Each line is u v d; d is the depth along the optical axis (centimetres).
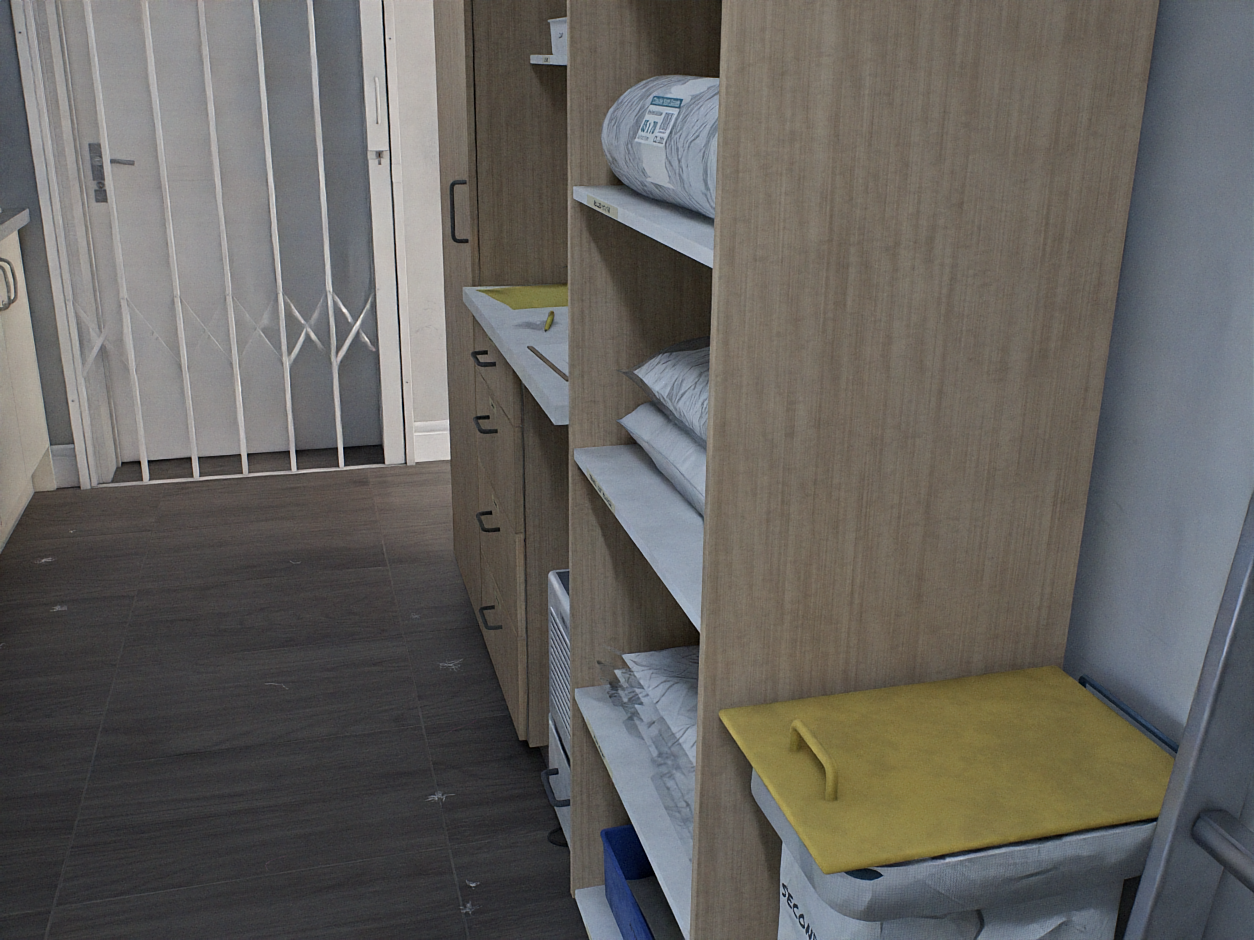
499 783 238.2
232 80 388.3
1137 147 111.8
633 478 157.6
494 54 238.9
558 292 247.0
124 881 208.8
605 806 190.0
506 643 243.2
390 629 301.1
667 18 154.0
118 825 223.8
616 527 175.0
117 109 382.2
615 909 185.3
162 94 384.2
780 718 115.4
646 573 178.7
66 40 372.4
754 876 127.3
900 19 101.9
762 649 118.5
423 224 400.5
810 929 111.2
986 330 113.8
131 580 326.7
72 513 373.1
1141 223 115.5
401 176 388.5
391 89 379.4
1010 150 108.5
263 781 237.8
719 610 115.7
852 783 105.2
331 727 257.1
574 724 183.7
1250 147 101.8
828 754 103.2
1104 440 123.3
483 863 214.7
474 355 233.7
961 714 116.6
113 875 210.2
